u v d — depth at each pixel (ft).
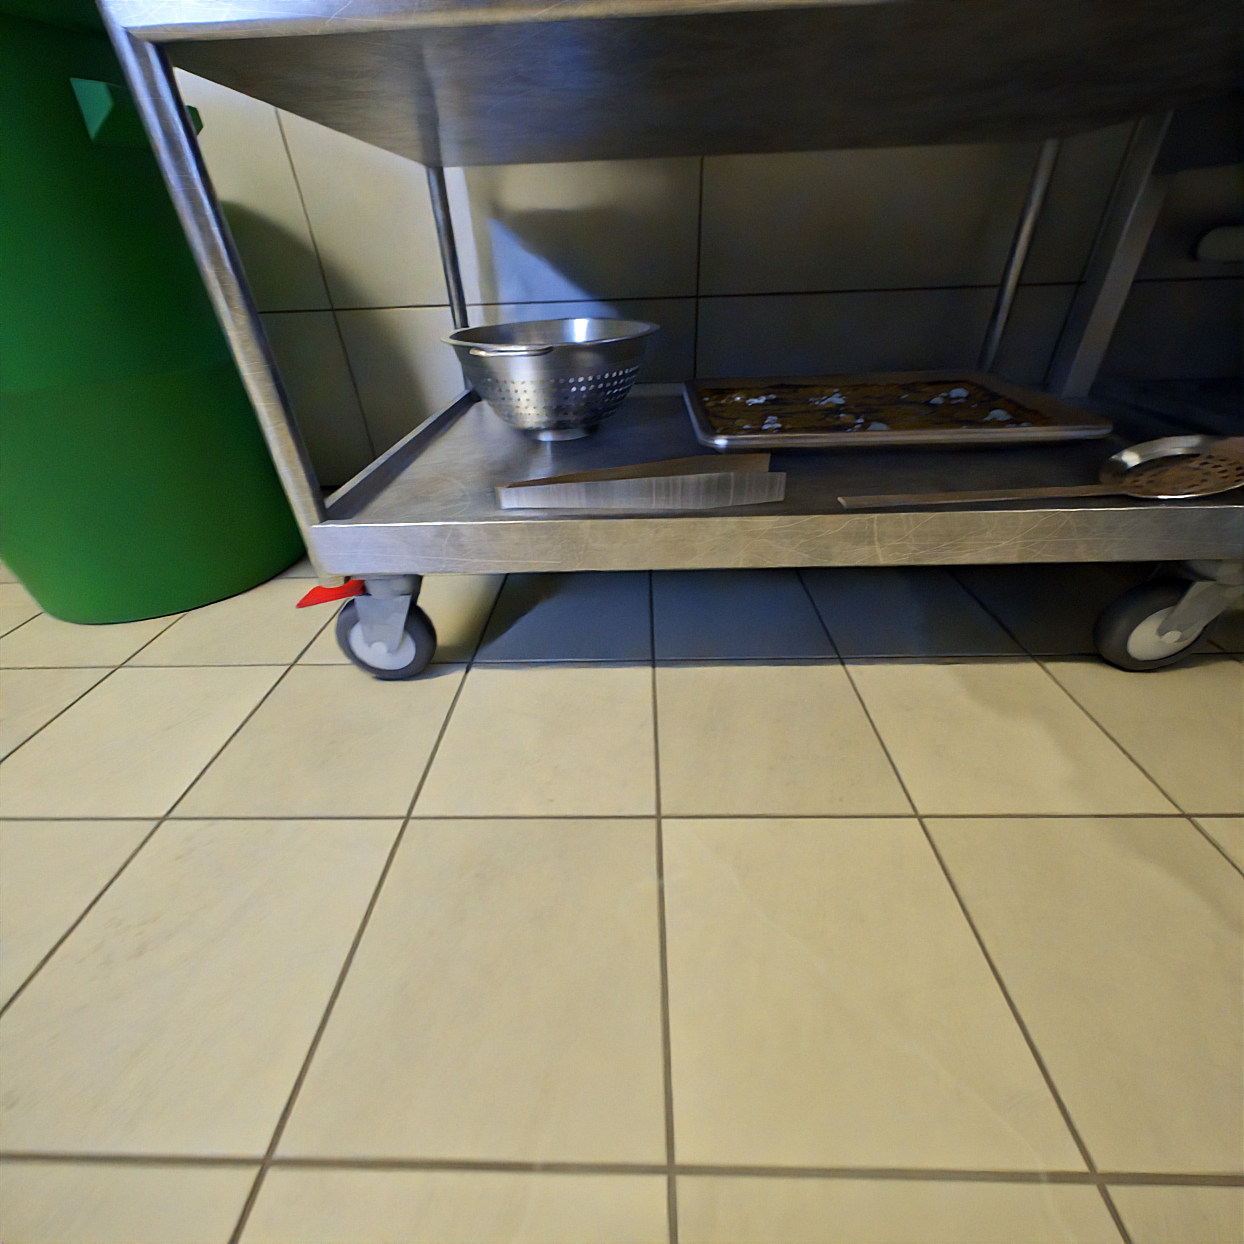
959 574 2.401
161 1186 0.880
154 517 2.135
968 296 2.906
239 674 1.978
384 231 2.803
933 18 1.028
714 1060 0.993
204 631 2.220
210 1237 0.832
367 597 1.699
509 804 1.471
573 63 1.195
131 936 1.212
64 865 1.364
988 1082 0.954
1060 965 1.104
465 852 1.356
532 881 1.288
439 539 1.516
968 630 2.057
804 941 1.157
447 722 1.749
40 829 1.454
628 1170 0.883
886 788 1.475
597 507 1.699
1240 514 1.429
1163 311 2.923
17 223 1.624
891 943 1.149
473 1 0.952
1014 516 1.445
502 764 1.588
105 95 1.610
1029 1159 0.873
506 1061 1.002
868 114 1.780
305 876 1.317
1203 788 1.442
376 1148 0.909
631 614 2.222
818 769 1.536
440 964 1.143
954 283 2.874
